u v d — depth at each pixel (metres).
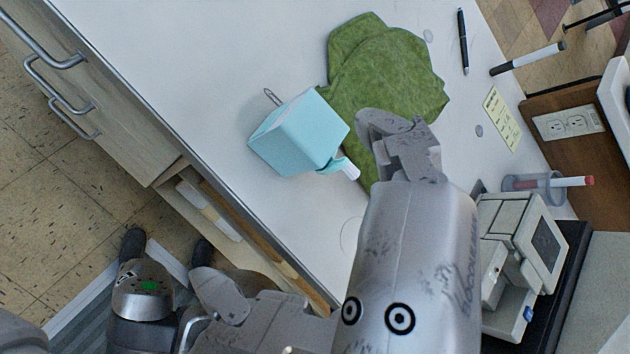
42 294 0.994
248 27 0.418
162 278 0.589
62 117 0.741
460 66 0.646
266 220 0.408
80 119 0.844
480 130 0.659
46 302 0.997
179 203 1.104
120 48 0.341
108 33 0.336
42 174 1.018
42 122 1.029
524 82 2.623
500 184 0.683
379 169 0.148
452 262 0.091
